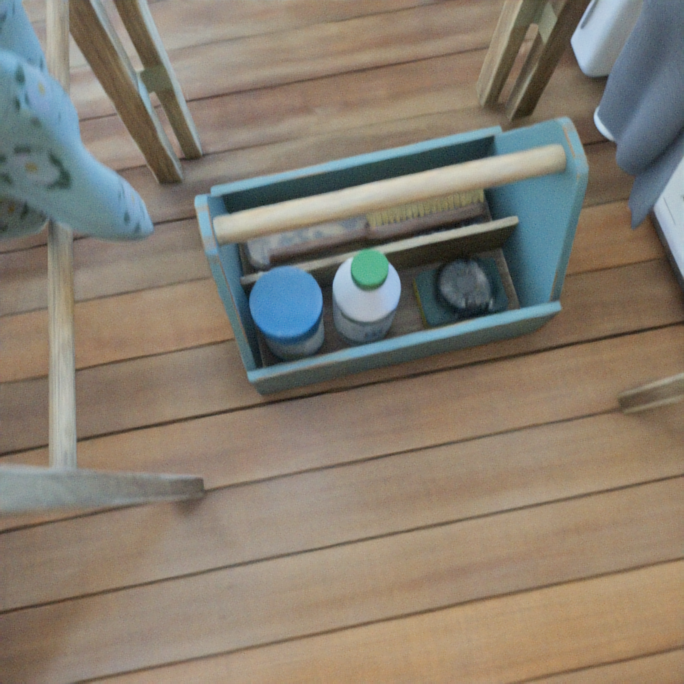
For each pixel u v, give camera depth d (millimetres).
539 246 686
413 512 738
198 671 699
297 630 707
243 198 756
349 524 736
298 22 916
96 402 778
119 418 773
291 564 726
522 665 694
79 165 339
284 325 633
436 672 694
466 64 892
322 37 909
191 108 883
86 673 700
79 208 356
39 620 715
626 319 792
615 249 817
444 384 776
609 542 725
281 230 575
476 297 726
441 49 899
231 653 703
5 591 724
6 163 338
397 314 787
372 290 608
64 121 330
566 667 693
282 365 680
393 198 574
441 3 923
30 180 349
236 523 738
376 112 875
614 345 784
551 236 650
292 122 874
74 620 715
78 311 809
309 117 875
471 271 732
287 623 710
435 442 758
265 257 767
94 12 549
